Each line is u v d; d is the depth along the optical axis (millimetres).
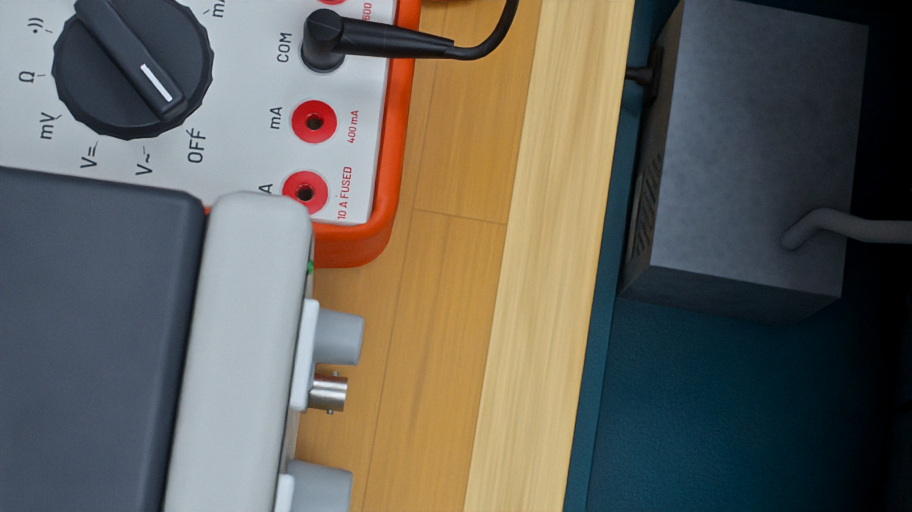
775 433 927
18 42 448
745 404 929
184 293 324
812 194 859
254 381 319
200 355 320
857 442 930
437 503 475
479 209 493
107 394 318
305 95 452
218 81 450
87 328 320
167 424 320
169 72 446
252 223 325
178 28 449
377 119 452
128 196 326
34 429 315
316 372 479
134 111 443
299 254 327
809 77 872
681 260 846
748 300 888
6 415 315
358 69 454
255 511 316
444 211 492
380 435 477
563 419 483
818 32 877
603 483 913
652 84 913
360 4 458
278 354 322
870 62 977
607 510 910
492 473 478
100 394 318
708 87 866
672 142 858
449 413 480
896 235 703
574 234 494
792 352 937
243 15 455
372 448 477
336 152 449
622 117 940
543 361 486
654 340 932
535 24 506
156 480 317
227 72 451
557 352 487
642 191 906
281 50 454
